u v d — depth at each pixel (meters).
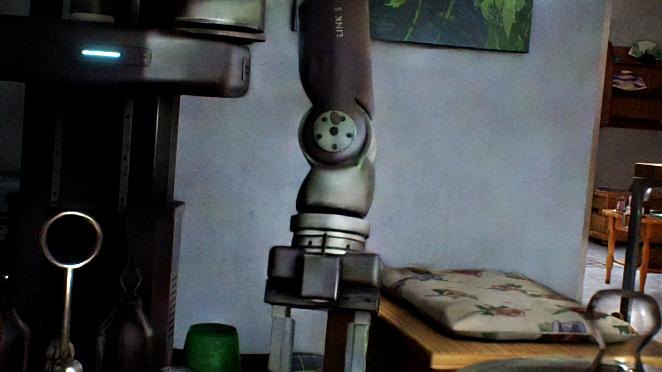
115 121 1.481
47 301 1.500
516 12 2.562
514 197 2.634
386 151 2.542
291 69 2.466
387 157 2.544
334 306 0.860
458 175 2.592
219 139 2.441
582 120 2.659
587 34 2.640
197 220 2.447
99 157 1.486
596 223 9.178
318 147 0.880
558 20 2.617
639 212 2.584
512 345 0.846
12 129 2.328
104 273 1.493
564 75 2.635
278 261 0.871
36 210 1.491
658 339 5.242
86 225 1.489
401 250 2.575
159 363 1.516
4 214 2.112
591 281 6.980
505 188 2.626
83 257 1.493
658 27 9.562
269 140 2.470
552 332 0.864
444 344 0.830
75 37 1.221
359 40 0.907
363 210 0.885
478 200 2.612
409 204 2.569
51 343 0.999
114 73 1.226
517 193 2.635
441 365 0.802
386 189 2.551
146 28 1.231
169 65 1.235
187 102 2.415
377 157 2.538
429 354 0.803
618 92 9.345
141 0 1.467
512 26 2.563
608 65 9.377
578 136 2.661
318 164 0.884
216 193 2.451
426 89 2.551
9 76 1.231
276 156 2.477
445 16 2.519
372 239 2.554
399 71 2.530
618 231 9.062
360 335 0.863
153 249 1.488
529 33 2.575
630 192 9.199
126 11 1.469
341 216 0.866
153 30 1.231
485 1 2.540
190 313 2.464
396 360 0.884
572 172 2.666
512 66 2.599
